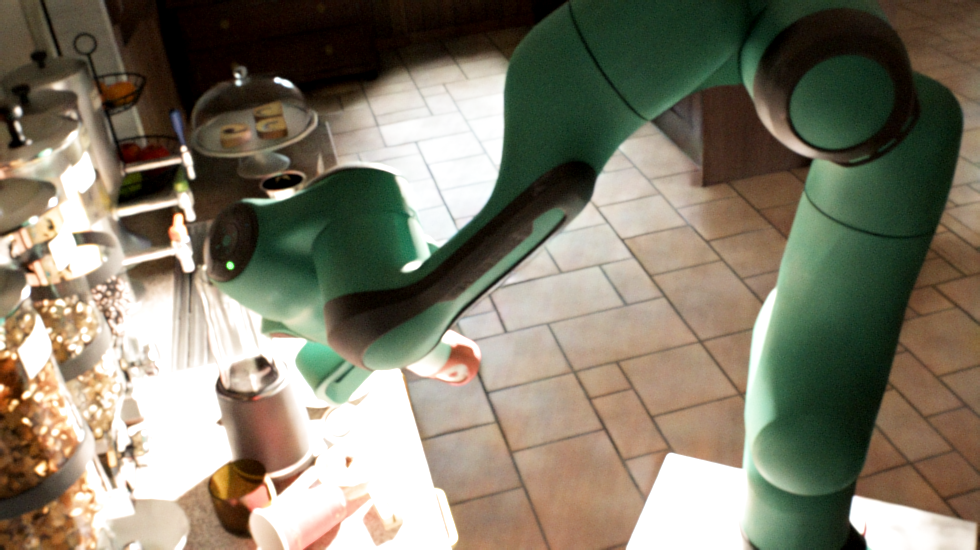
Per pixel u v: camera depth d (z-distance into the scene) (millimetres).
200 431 1455
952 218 3524
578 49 682
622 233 3643
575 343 3073
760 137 3855
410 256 774
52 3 3176
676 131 4208
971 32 5180
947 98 708
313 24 5040
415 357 781
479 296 761
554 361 3001
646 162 4147
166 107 4409
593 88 685
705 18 659
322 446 1402
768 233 3549
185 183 1712
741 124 3800
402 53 5690
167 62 4798
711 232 3592
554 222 728
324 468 1314
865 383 790
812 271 782
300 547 1201
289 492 1326
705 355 2959
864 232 741
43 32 2366
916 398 2701
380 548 1224
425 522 1256
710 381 2850
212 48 4984
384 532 1247
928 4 5644
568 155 700
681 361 2944
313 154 2309
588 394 2850
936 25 5320
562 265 3484
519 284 3401
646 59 671
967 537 1126
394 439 1402
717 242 3526
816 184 763
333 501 1240
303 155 2310
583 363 2980
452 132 4611
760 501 935
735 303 3183
